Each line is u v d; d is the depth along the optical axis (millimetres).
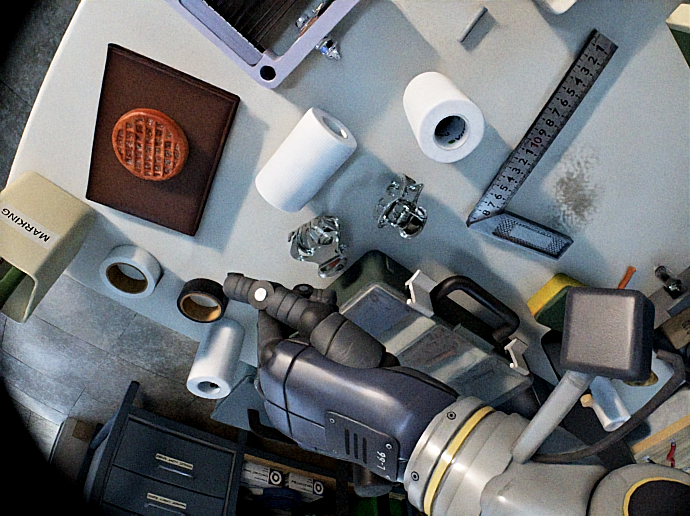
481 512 132
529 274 423
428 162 330
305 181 278
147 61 249
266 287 211
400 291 346
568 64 295
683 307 425
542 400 485
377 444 167
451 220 368
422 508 157
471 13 266
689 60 294
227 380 356
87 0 227
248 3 246
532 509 123
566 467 139
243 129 295
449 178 341
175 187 304
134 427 1431
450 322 380
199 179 303
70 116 269
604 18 276
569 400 119
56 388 1559
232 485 1555
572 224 389
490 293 433
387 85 289
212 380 349
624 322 100
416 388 175
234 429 1853
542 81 301
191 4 223
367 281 337
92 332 1370
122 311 1324
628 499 120
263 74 261
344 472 1498
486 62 288
